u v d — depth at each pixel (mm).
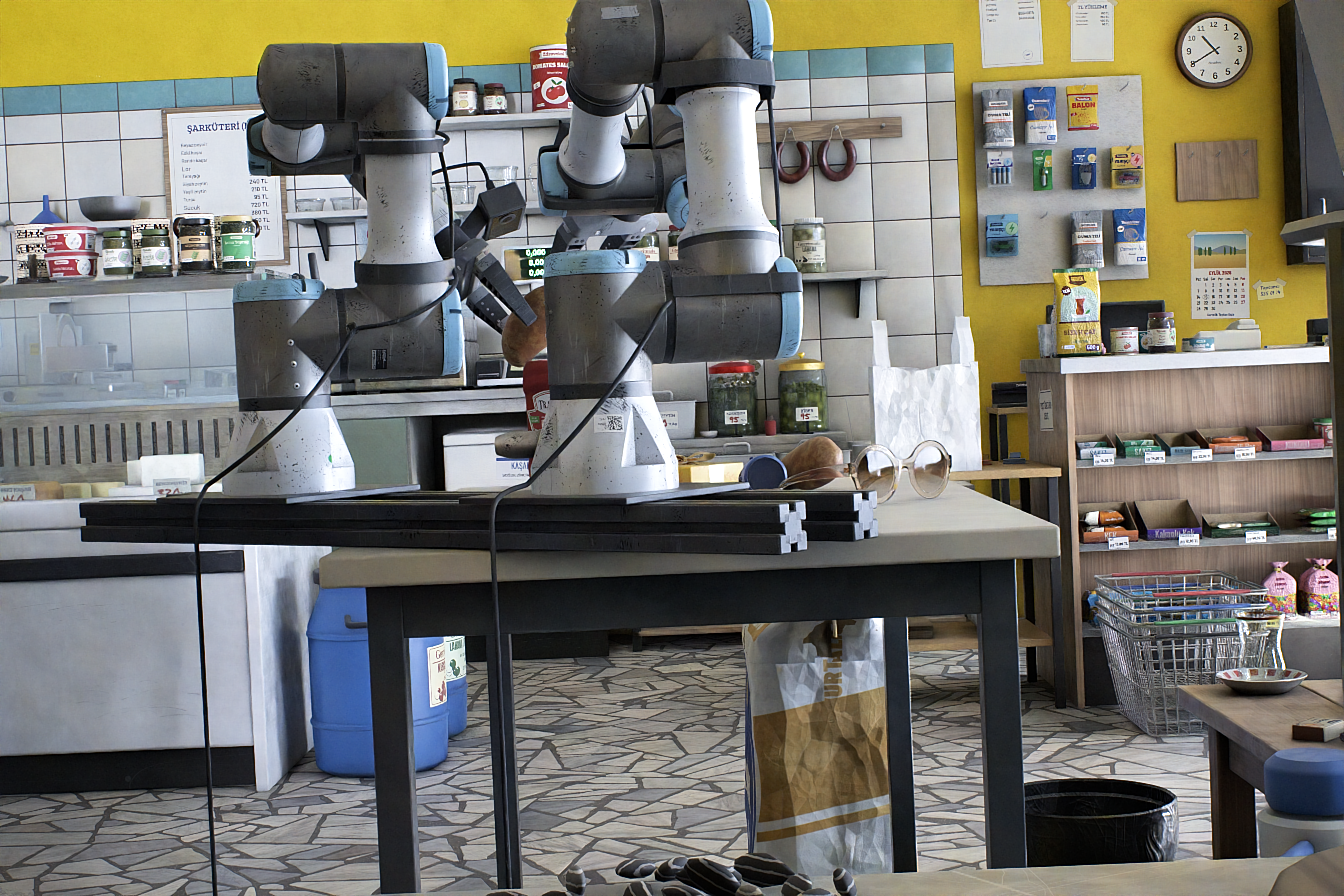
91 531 2050
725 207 1750
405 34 7013
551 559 1745
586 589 1781
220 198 7028
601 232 2104
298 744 4941
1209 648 5127
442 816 4245
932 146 7004
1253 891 392
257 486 1928
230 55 7022
